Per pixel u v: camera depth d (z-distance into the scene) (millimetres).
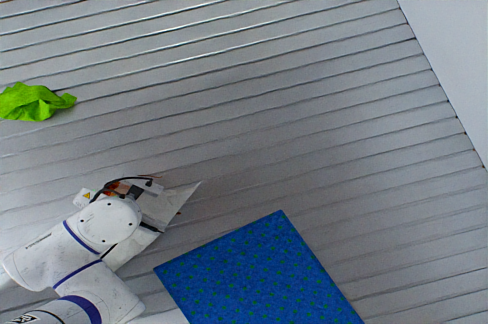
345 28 1632
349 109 1578
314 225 1505
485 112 1426
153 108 1576
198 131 1562
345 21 1645
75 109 1574
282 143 1567
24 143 1551
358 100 1584
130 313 1108
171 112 1574
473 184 1532
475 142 1537
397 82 1596
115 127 1563
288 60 1610
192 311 1450
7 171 1534
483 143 1498
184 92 1587
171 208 1442
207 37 1626
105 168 1549
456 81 1503
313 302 1456
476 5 1284
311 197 1522
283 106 1592
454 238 1499
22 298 1460
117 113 1572
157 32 1629
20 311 1453
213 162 1542
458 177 1536
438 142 1558
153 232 1327
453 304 1462
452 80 1521
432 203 1520
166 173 1535
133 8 1643
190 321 1444
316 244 1493
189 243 1504
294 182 1531
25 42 1617
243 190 1537
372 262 1484
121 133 1559
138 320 1449
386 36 1627
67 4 1655
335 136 1560
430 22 1513
